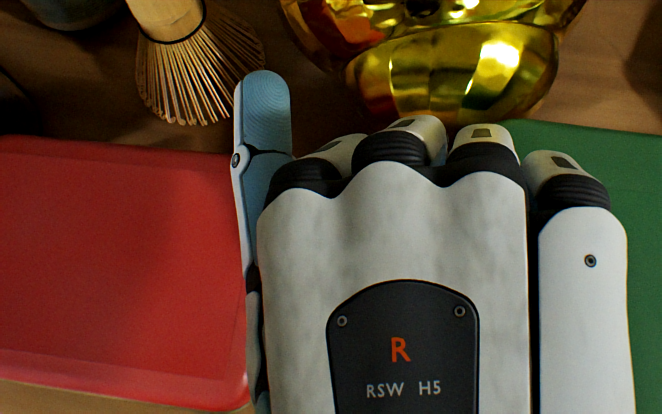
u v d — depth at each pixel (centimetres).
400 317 12.3
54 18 34.1
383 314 12.4
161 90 34.6
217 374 21.9
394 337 12.1
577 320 11.8
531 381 11.5
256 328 14.4
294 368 12.4
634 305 20.1
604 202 13.3
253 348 14.0
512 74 23.7
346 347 12.3
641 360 19.4
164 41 29.7
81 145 26.1
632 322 19.9
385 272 12.8
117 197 25.0
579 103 33.3
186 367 22.1
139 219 24.6
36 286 23.5
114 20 36.8
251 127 18.2
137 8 27.6
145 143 33.2
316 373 12.2
